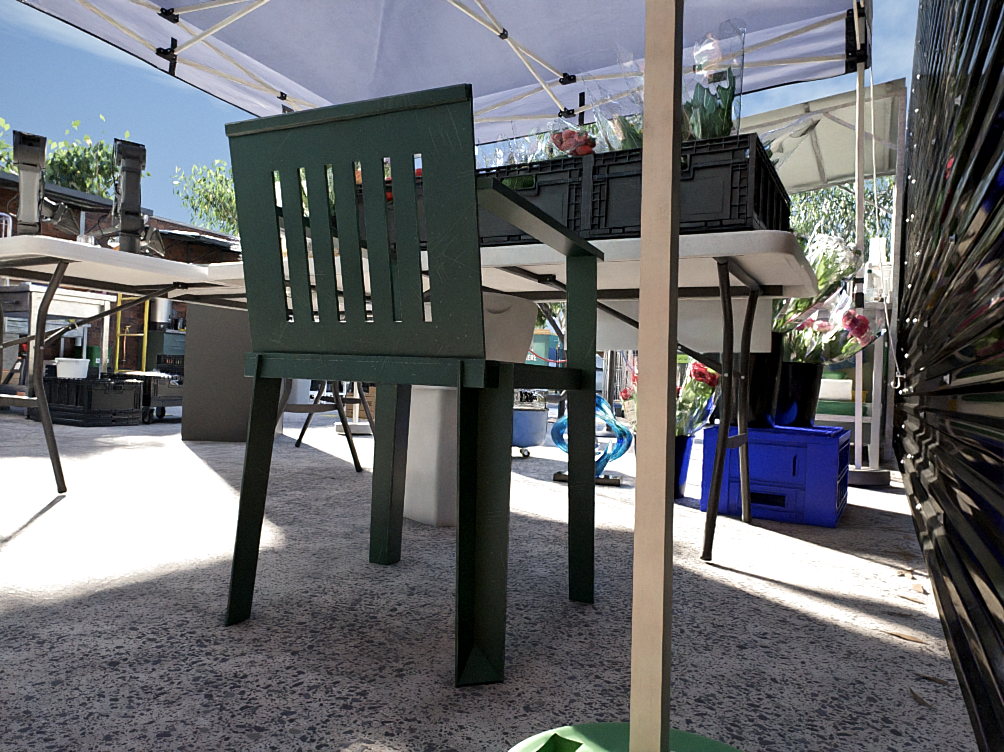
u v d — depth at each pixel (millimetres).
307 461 3109
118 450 3207
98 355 9151
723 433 1715
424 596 1261
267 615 1127
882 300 3589
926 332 2317
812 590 1410
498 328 1859
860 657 1058
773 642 1106
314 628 1079
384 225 951
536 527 1906
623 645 1065
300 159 991
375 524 1465
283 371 1059
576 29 3680
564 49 3822
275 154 1008
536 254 1722
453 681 912
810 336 2528
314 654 979
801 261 1624
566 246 1185
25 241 1913
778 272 1905
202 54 3691
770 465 2177
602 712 843
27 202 2337
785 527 2062
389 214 1974
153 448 3344
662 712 551
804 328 2426
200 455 3155
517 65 3993
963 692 947
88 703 810
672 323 571
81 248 2006
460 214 898
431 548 1619
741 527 2032
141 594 1203
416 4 3816
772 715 855
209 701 827
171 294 3016
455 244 909
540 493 2496
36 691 833
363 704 837
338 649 1001
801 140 5085
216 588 1254
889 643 1124
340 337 1019
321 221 995
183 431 3767
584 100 3984
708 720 835
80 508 1892
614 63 3876
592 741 648
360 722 793
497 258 1775
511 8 3663
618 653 1032
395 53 4154
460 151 881
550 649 1036
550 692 892
